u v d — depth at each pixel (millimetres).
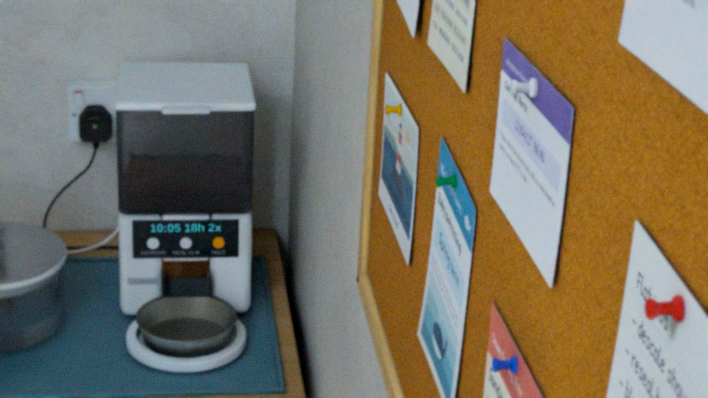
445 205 833
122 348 1718
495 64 709
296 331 1968
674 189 459
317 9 1662
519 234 653
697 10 434
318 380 1679
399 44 1003
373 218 1137
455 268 805
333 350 1522
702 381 432
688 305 443
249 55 1967
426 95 899
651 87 480
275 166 2045
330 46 1531
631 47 492
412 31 919
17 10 1895
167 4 1919
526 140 643
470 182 770
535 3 631
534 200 629
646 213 486
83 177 2012
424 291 911
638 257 489
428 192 895
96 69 1945
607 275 530
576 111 568
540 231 618
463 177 788
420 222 924
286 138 2028
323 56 1601
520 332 662
